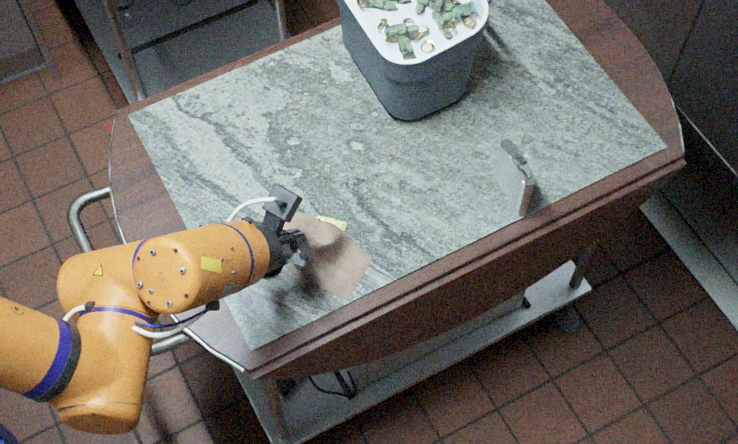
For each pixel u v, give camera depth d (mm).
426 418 2308
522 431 2288
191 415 2320
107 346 1266
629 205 1771
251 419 2313
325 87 1825
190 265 1230
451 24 1628
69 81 2800
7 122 2735
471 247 1662
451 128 1776
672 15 2224
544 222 1683
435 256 1651
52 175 2649
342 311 1609
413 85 1666
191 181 1731
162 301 1250
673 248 2507
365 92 1818
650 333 2401
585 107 1793
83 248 1696
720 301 2434
